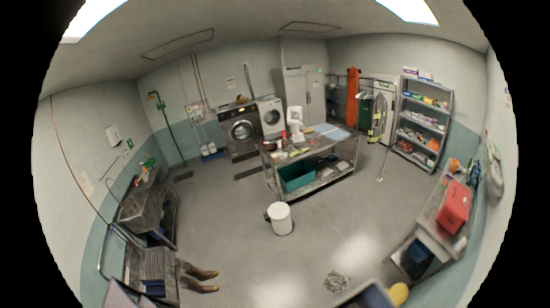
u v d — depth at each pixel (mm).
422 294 402
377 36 2283
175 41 1559
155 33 990
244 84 3719
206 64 3093
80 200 580
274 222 1717
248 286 1313
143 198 1729
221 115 2945
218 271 1487
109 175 1287
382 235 1511
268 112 3600
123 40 664
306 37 3514
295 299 1125
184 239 1916
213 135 4013
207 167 3642
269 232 1953
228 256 1679
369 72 3082
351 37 2980
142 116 2731
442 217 603
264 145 2214
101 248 619
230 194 2715
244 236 1938
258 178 2999
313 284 1245
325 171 2504
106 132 1322
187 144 3803
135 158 2160
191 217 2310
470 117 956
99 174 1061
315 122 4249
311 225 1941
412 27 1140
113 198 1246
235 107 2989
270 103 3536
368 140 2165
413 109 2331
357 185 2380
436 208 747
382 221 1684
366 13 1276
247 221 2160
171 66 2732
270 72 3819
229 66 3346
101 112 1204
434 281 398
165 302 799
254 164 3438
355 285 1098
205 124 3787
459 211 459
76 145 641
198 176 3361
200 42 2090
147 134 2885
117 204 1295
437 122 1821
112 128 1431
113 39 506
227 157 3906
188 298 1101
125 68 1398
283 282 1326
